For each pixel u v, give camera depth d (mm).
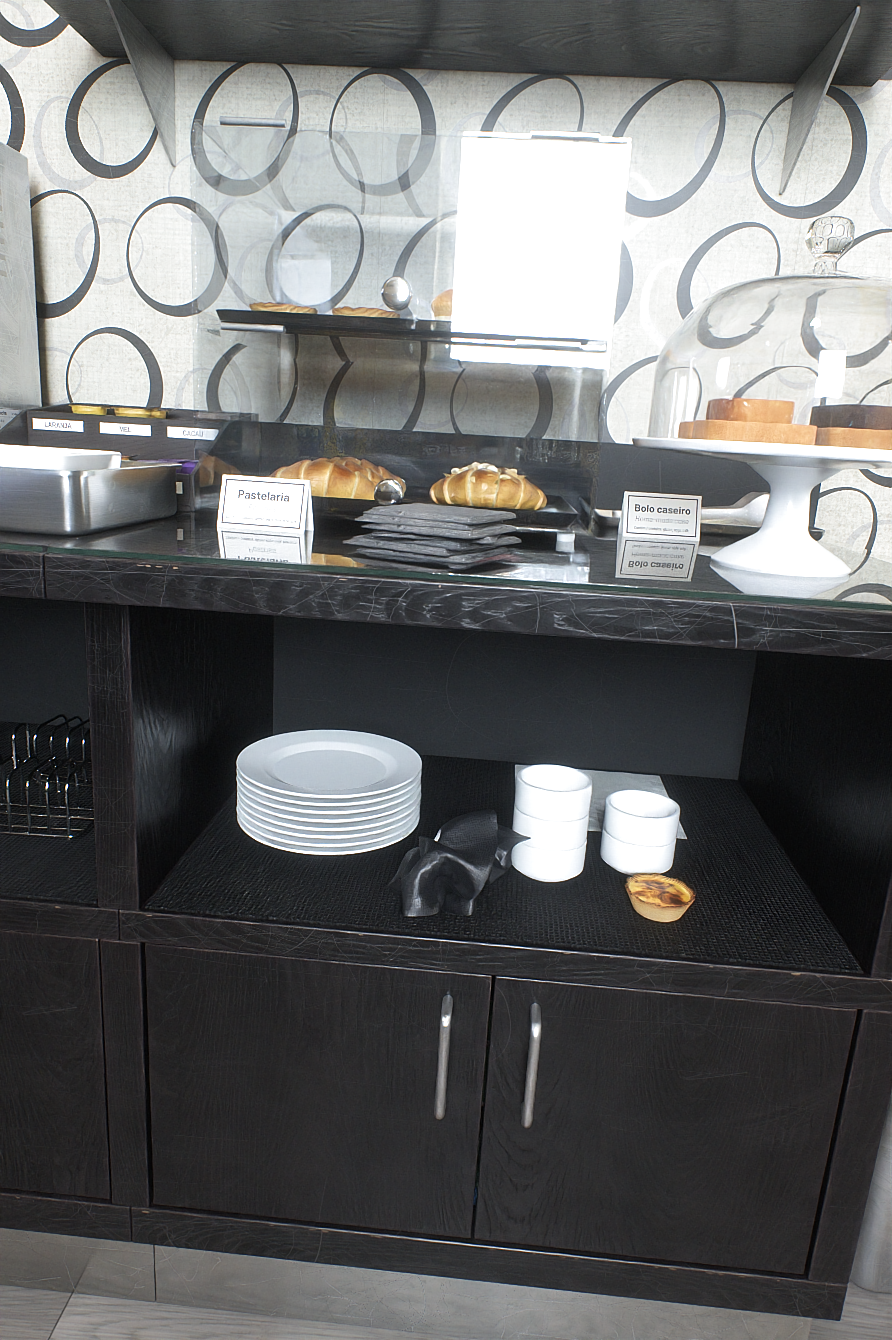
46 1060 894
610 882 944
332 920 839
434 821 1068
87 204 1161
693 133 1091
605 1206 891
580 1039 845
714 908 904
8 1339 984
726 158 1096
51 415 1067
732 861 1010
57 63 1121
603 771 1263
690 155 1098
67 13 999
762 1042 832
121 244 1170
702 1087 848
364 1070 870
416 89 1100
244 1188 917
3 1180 937
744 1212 881
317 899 875
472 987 839
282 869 930
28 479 701
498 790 1174
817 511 1194
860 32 931
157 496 854
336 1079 875
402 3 928
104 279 1183
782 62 1013
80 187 1156
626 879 902
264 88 1112
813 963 816
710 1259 898
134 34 996
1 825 975
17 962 867
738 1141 861
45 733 1281
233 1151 906
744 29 940
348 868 940
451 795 1148
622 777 1242
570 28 961
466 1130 880
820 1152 857
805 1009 820
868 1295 1097
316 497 897
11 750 1210
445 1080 828
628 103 1088
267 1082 882
